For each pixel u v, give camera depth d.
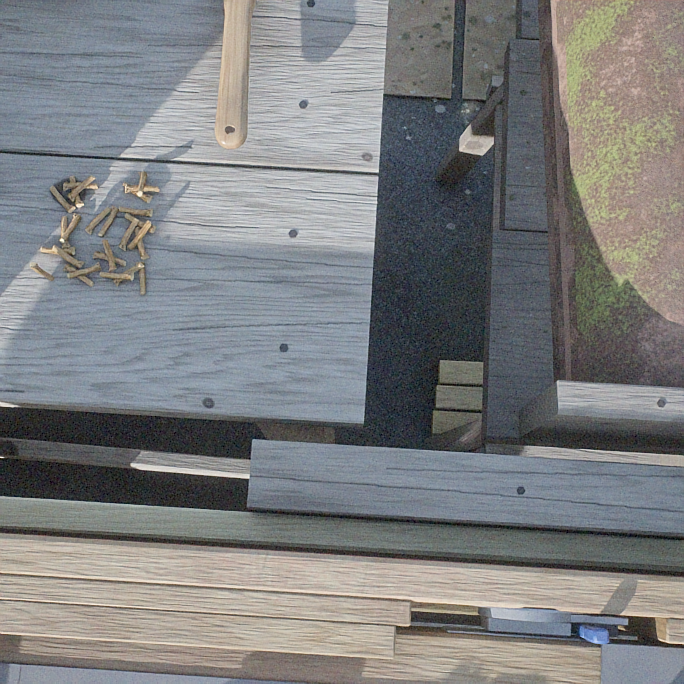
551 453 1.299
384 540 0.777
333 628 0.658
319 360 0.778
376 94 0.830
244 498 1.594
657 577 0.666
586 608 0.660
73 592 0.662
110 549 0.668
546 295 0.925
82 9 0.848
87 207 0.807
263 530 0.779
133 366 0.777
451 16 1.779
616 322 0.784
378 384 1.636
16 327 0.784
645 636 0.734
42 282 0.792
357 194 0.810
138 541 0.748
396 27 1.774
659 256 0.775
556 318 0.912
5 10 0.847
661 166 0.787
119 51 0.839
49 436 1.616
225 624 0.658
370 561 0.667
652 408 0.730
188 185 0.811
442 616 1.313
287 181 0.812
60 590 0.663
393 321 1.660
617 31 0.824
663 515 0.753
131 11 0.847
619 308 0.784
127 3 0.849
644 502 0.756
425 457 0.763
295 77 0.834
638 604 0.660
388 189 1.714
